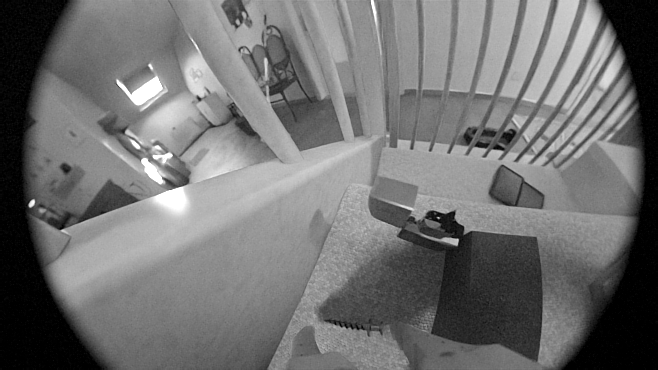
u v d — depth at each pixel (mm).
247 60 1602
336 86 152
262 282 54
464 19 554
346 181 150
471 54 720
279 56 1345
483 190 229
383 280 80
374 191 59
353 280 86
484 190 228
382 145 423
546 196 139
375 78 290
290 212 73
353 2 173
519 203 169
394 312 63
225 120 2840
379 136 379
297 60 1430
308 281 94
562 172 129
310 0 83
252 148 1467
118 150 648
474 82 215
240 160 1380
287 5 915
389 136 462
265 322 52
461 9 511
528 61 454
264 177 76
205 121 3528
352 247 104
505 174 213
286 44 1287
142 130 1903
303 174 86
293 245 77
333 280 90
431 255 81
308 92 1785
